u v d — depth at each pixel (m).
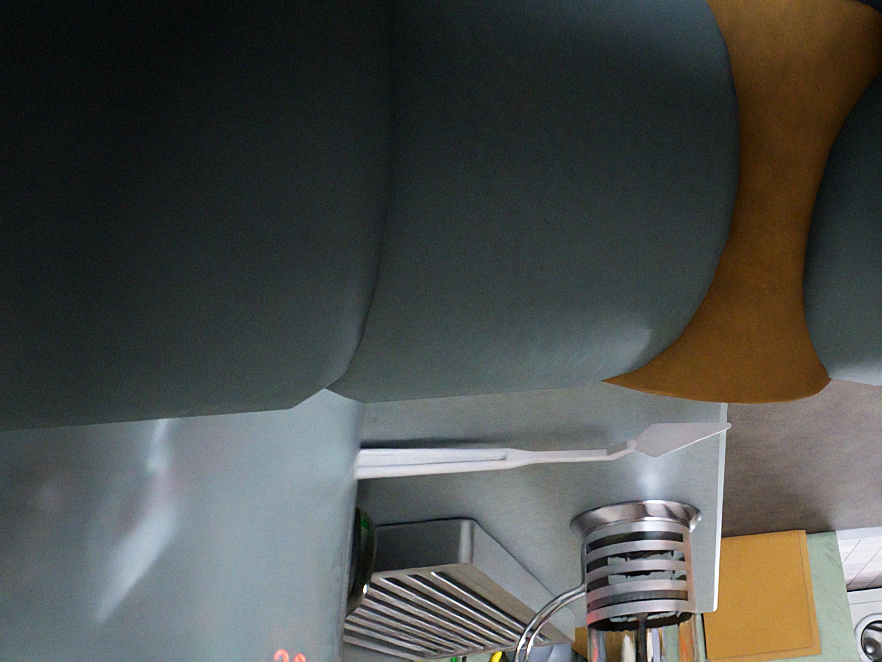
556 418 0.331
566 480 0.406
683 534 0.472
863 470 3.228
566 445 0.361
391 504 0.407
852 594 6.068
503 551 0.504
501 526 0.468
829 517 3.886
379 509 0.412
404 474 0.333
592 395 0.314
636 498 0.450
